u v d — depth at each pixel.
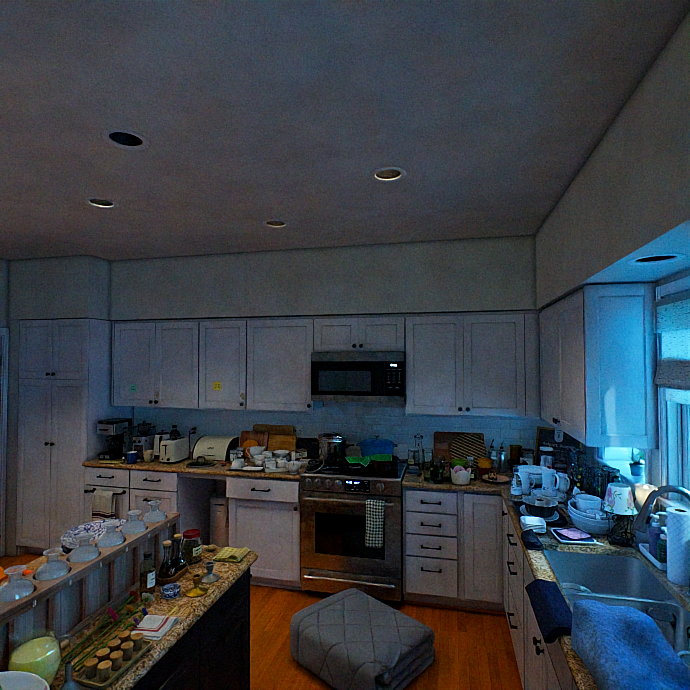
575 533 2.188
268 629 2.959
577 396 2.372
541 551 2.046
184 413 4.348
